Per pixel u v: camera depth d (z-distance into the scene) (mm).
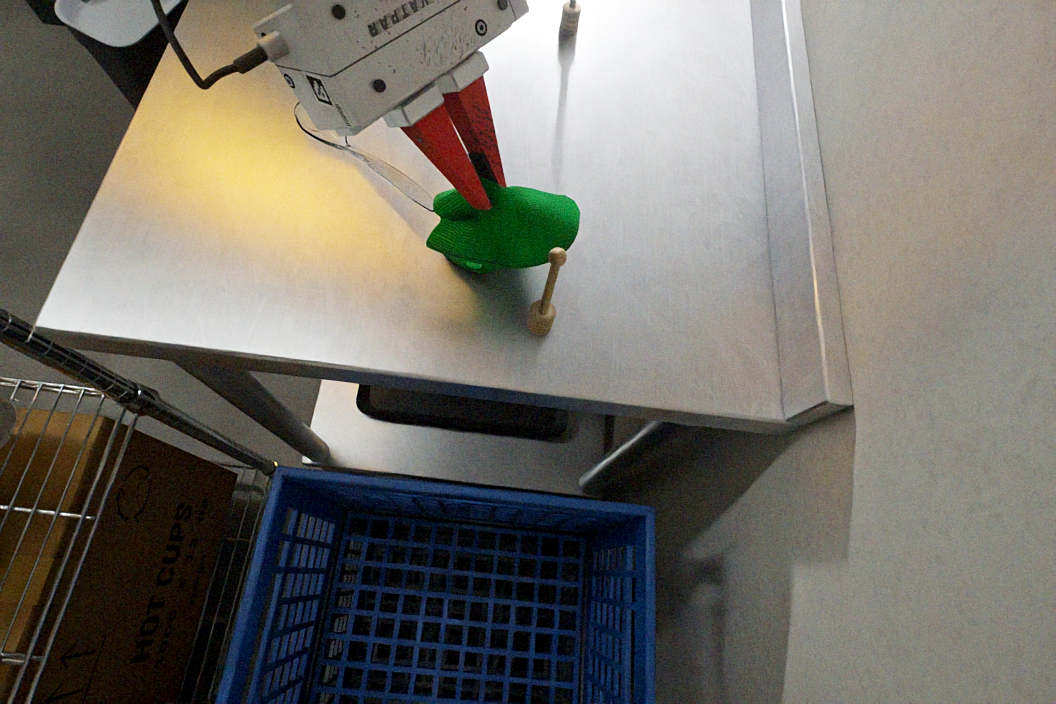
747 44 607
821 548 413
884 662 338
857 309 407
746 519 533
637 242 500
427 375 438
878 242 393
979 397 296
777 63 540
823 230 447
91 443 689
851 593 375
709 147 548
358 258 472
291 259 466
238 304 448
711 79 583
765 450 514
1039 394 264
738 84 584
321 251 471
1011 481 272
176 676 951
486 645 679
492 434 1091
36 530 648
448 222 408
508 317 462
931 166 351
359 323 450
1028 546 260
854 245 420
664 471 789
